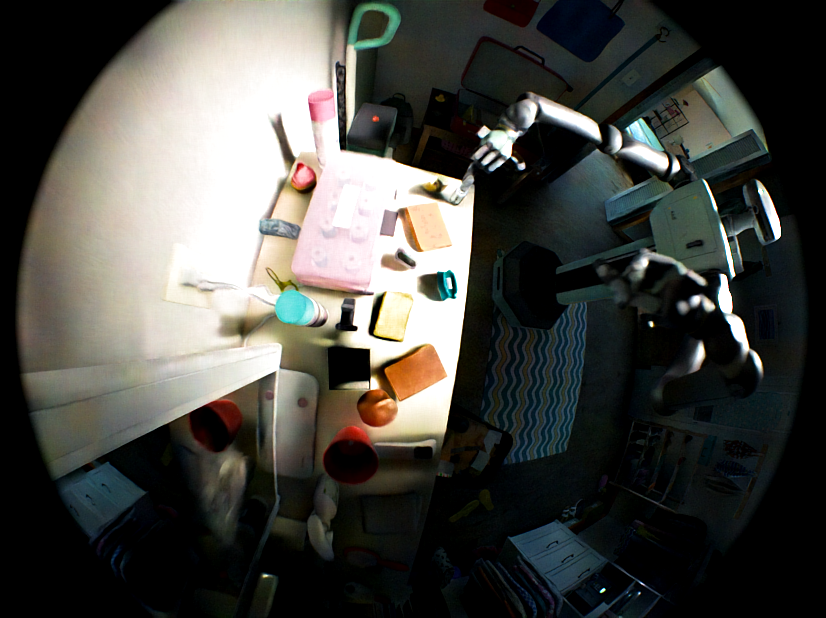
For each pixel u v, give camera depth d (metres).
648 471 1.330
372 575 0.418
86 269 0.060
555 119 0.387
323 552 0.237
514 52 0.532
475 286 1.366
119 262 0.104
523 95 0.367
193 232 0.223
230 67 0.125
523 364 1.406
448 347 0.514
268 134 0.317
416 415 0.488
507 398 1.365
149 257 0.150
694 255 0.314
